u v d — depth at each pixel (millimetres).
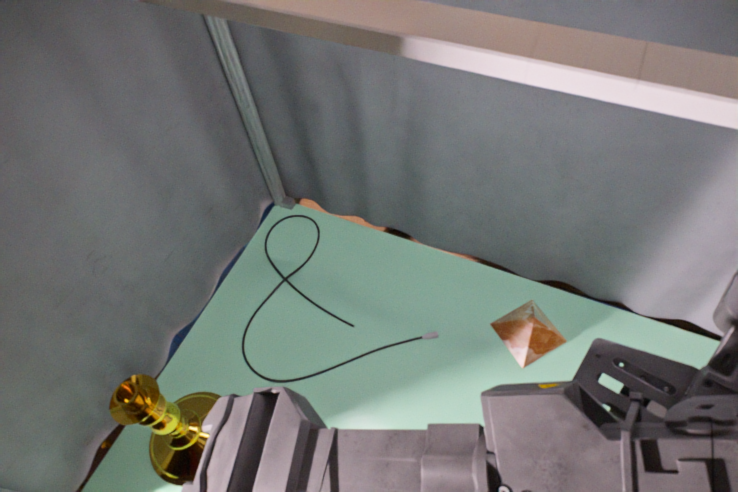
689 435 215
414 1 301
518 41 271
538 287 857
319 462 329
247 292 897
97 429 746
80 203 590
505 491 248
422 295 866
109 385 731
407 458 295
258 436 376
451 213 818
